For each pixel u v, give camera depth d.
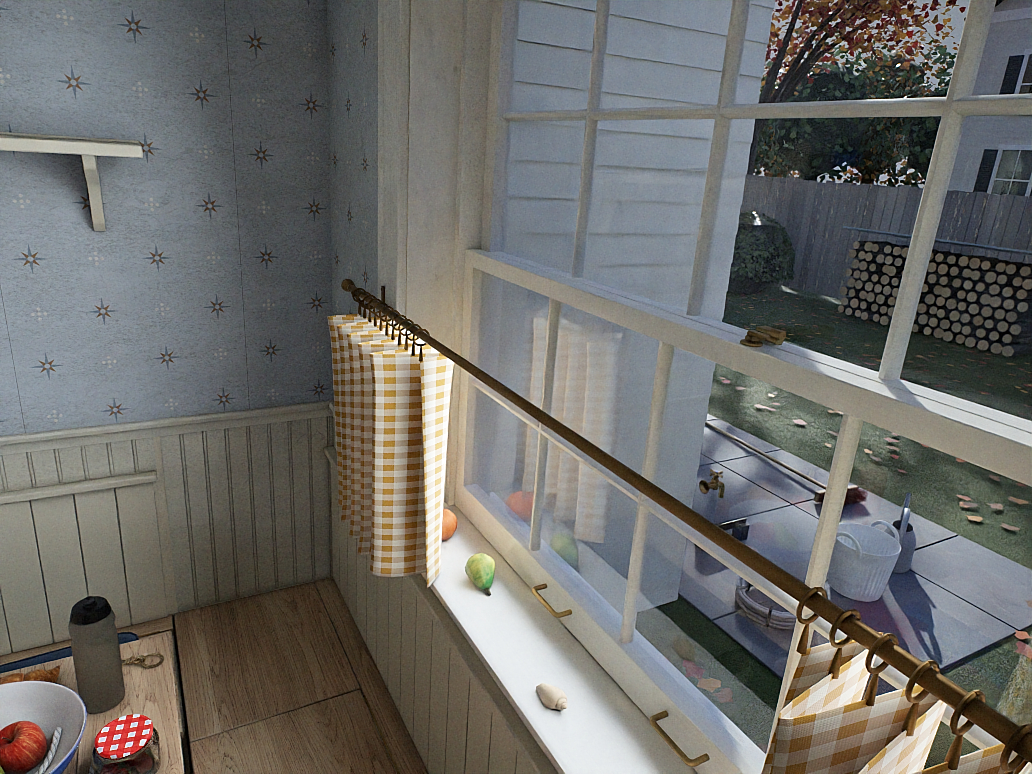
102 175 1.635
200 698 1.742
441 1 1.305
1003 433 0.589
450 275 1.485
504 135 1.380
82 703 1.209
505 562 1.438
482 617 1.259
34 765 1.164
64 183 1.605
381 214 1.471
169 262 1.758
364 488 1.360
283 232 1.866
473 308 1.464
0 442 1.684
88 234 1.657
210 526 2.017
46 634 1.876
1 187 1.553
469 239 1.459
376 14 1.442
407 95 1.333
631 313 0.994
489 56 1.360
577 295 1.109
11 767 1.138
